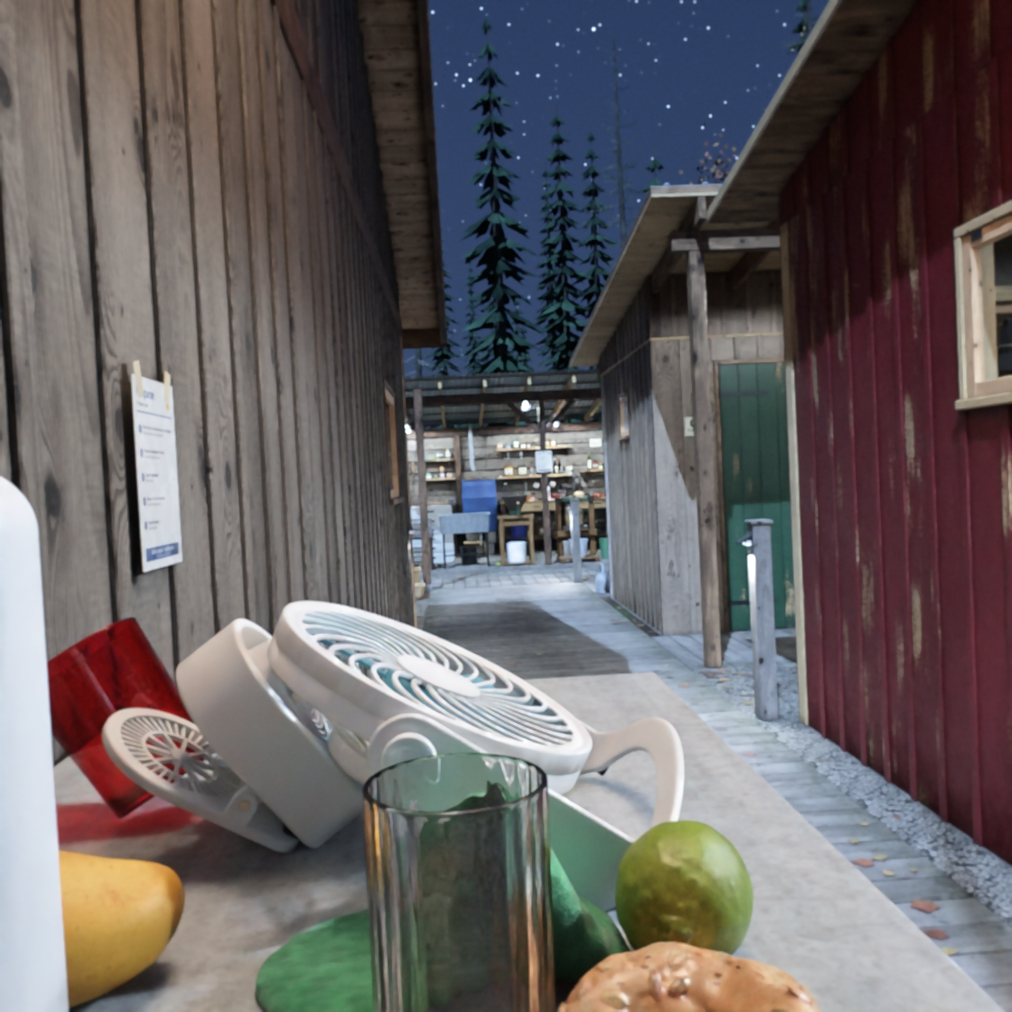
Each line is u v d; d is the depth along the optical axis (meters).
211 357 1.351
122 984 0.390
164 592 1.112
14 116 0.762
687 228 5.709
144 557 1.007
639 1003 0.318
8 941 0.263
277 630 0.496
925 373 3.071
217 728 0.498
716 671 5.578
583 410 15.457
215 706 0.500
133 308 1.053
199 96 1.391
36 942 0.272
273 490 1.800
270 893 0.471
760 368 6.846
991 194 2.666
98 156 0.945
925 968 0.372
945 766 3.081
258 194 1.799
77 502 0.869
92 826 0.581
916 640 3.240
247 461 1.588
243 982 0.387
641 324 7.125
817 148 3.878
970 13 2.725
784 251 4.294
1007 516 2.653
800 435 4.231
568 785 0.489
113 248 0.999
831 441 3.865
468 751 0.427
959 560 2.935
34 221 0.808
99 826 0.580
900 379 3.248
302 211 2.348
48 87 0.851
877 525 3.480
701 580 5.710
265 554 1.696
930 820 3.118
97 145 0.944
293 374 2.079
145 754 0.519
